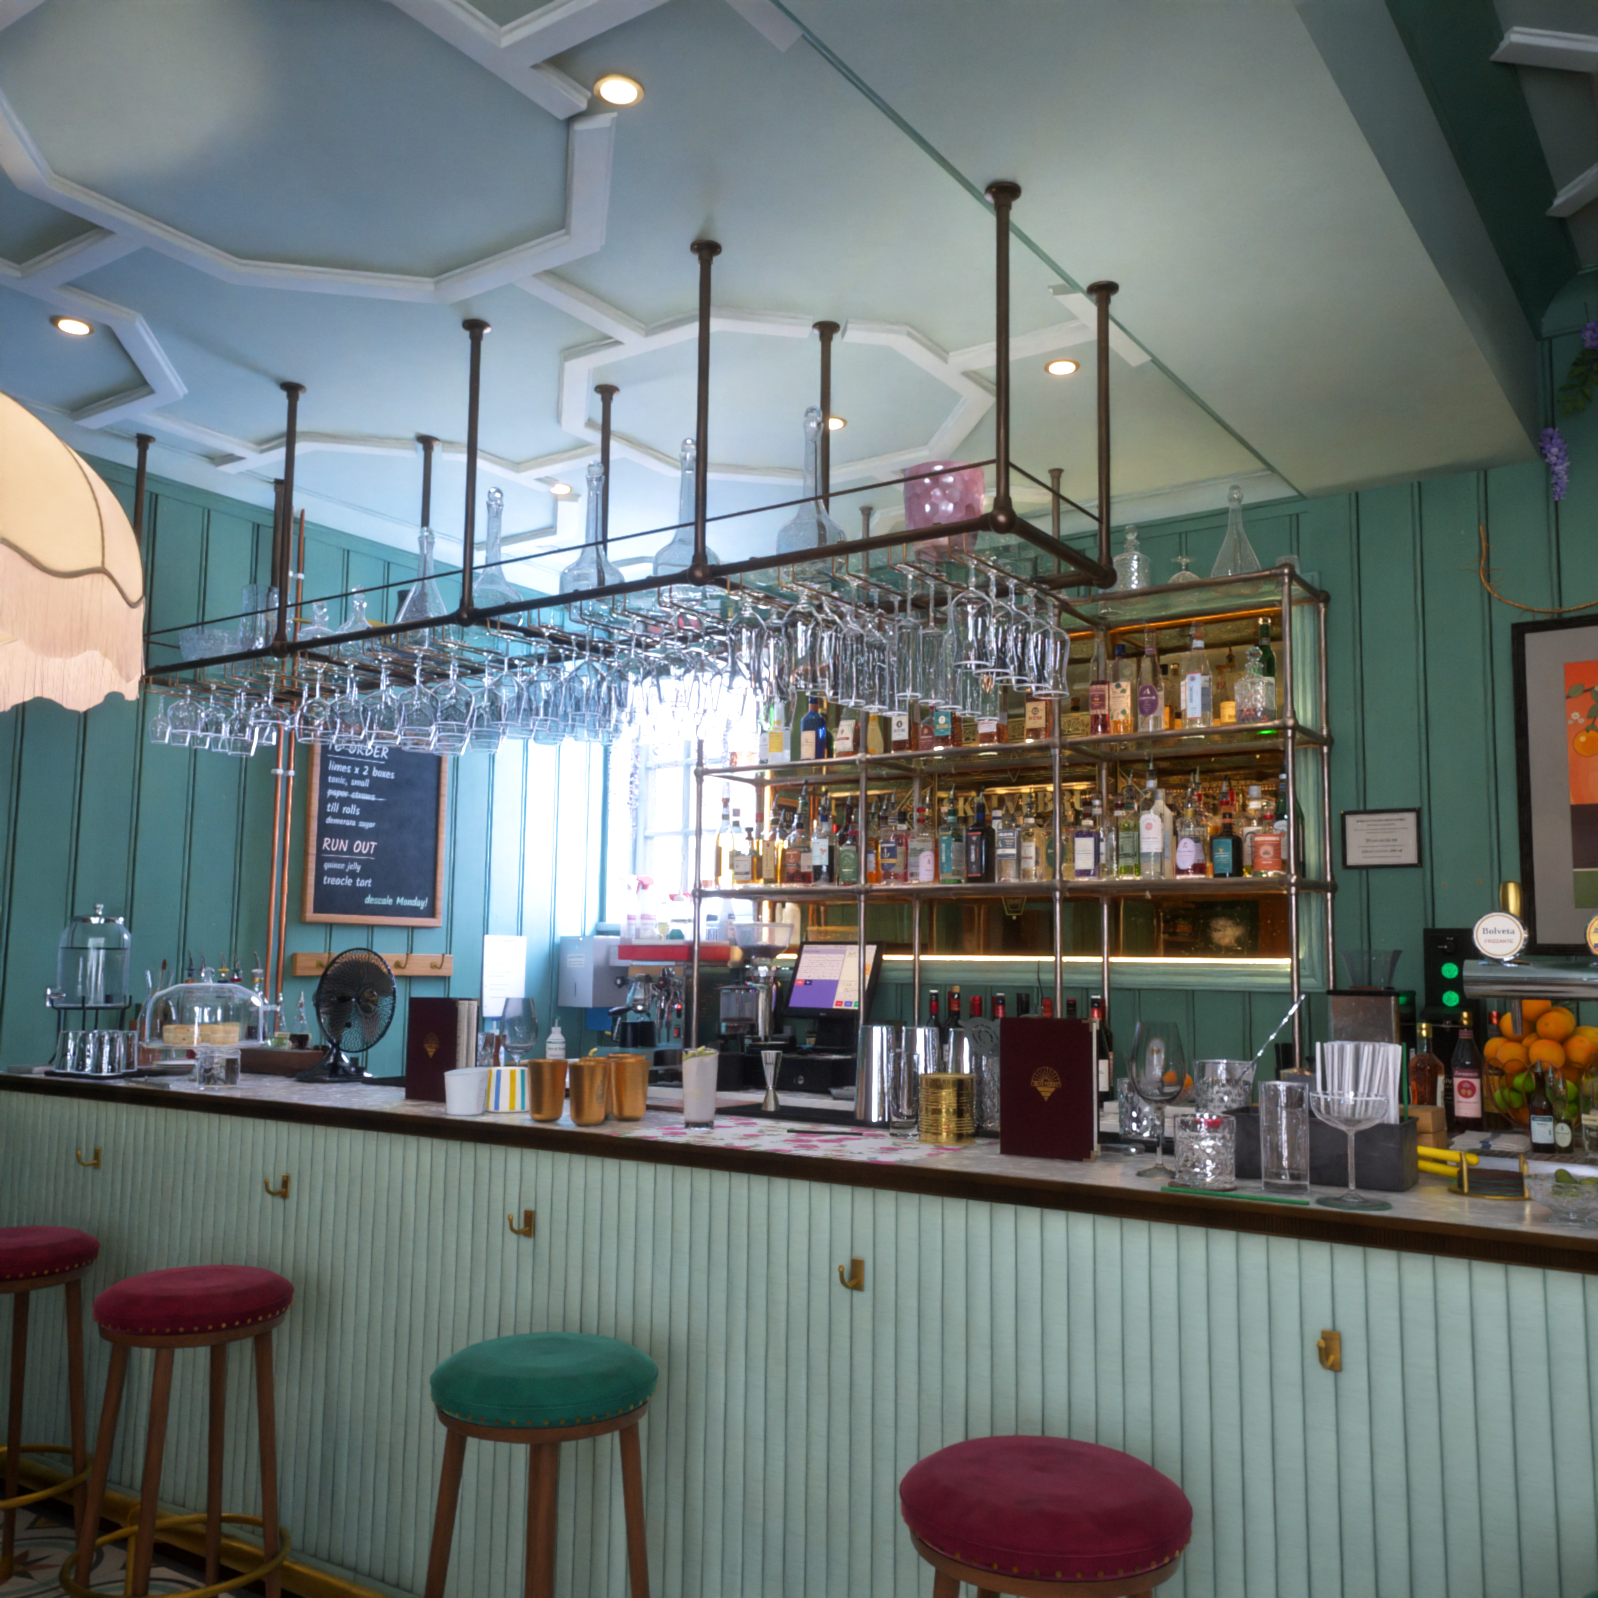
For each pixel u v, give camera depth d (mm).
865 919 4699
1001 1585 1606
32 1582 3222
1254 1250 2001
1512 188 3493
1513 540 4094
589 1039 5826
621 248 3114
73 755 4157
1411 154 2829
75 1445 3123
